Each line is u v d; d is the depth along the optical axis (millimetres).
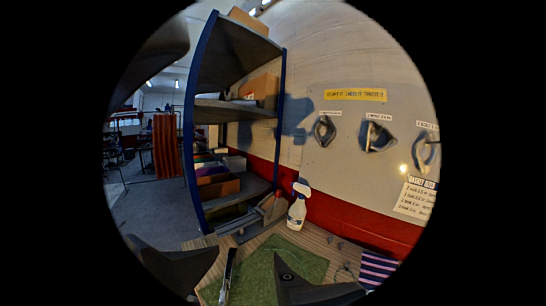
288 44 497
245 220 422
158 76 2842
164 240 748
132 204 954
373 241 271
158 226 893
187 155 318
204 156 981
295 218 457
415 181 167
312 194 520
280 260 61
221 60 577
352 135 347
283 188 667
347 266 232
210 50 443
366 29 174
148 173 2205
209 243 335
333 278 201
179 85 4505
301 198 447
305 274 238
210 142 1285
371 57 223
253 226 471
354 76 304
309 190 431
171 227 989
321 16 284
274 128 676
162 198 1483
